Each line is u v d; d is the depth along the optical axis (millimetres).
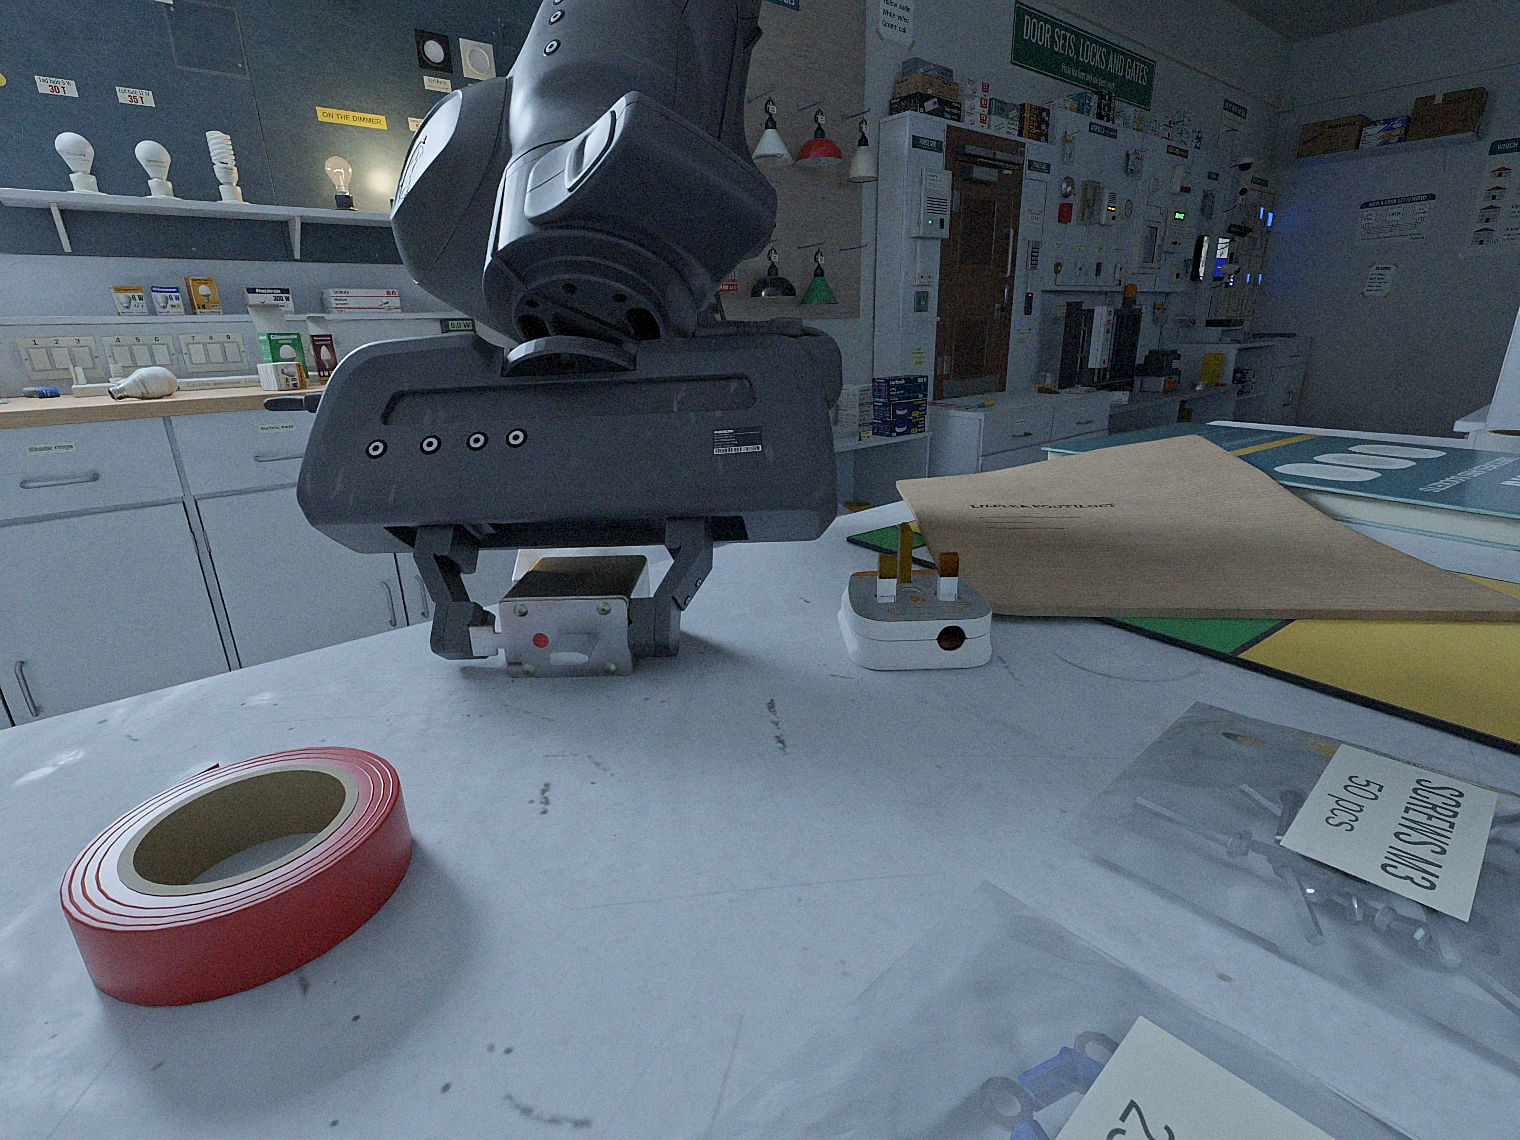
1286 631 273
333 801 176
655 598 253
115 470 1375
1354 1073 118
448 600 260
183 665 1508
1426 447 536
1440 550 370
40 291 1616
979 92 3215
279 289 1797
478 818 185
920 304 3242
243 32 1718
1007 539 378
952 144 3158
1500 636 265
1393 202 5257
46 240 1593
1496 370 5048
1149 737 213
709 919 152
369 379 281
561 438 268
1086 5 3801
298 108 1815
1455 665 244
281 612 1600
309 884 141
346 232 1937
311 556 1612
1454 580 308
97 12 1563
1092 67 3952
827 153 2687
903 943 145
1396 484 427
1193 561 339
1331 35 5314
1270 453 527
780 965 141
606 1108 116
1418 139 4894
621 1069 122
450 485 266
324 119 1852
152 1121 115
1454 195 5018
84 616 1391
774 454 257
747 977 138
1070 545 366
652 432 266
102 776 206
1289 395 5618
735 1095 117
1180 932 146
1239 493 433
